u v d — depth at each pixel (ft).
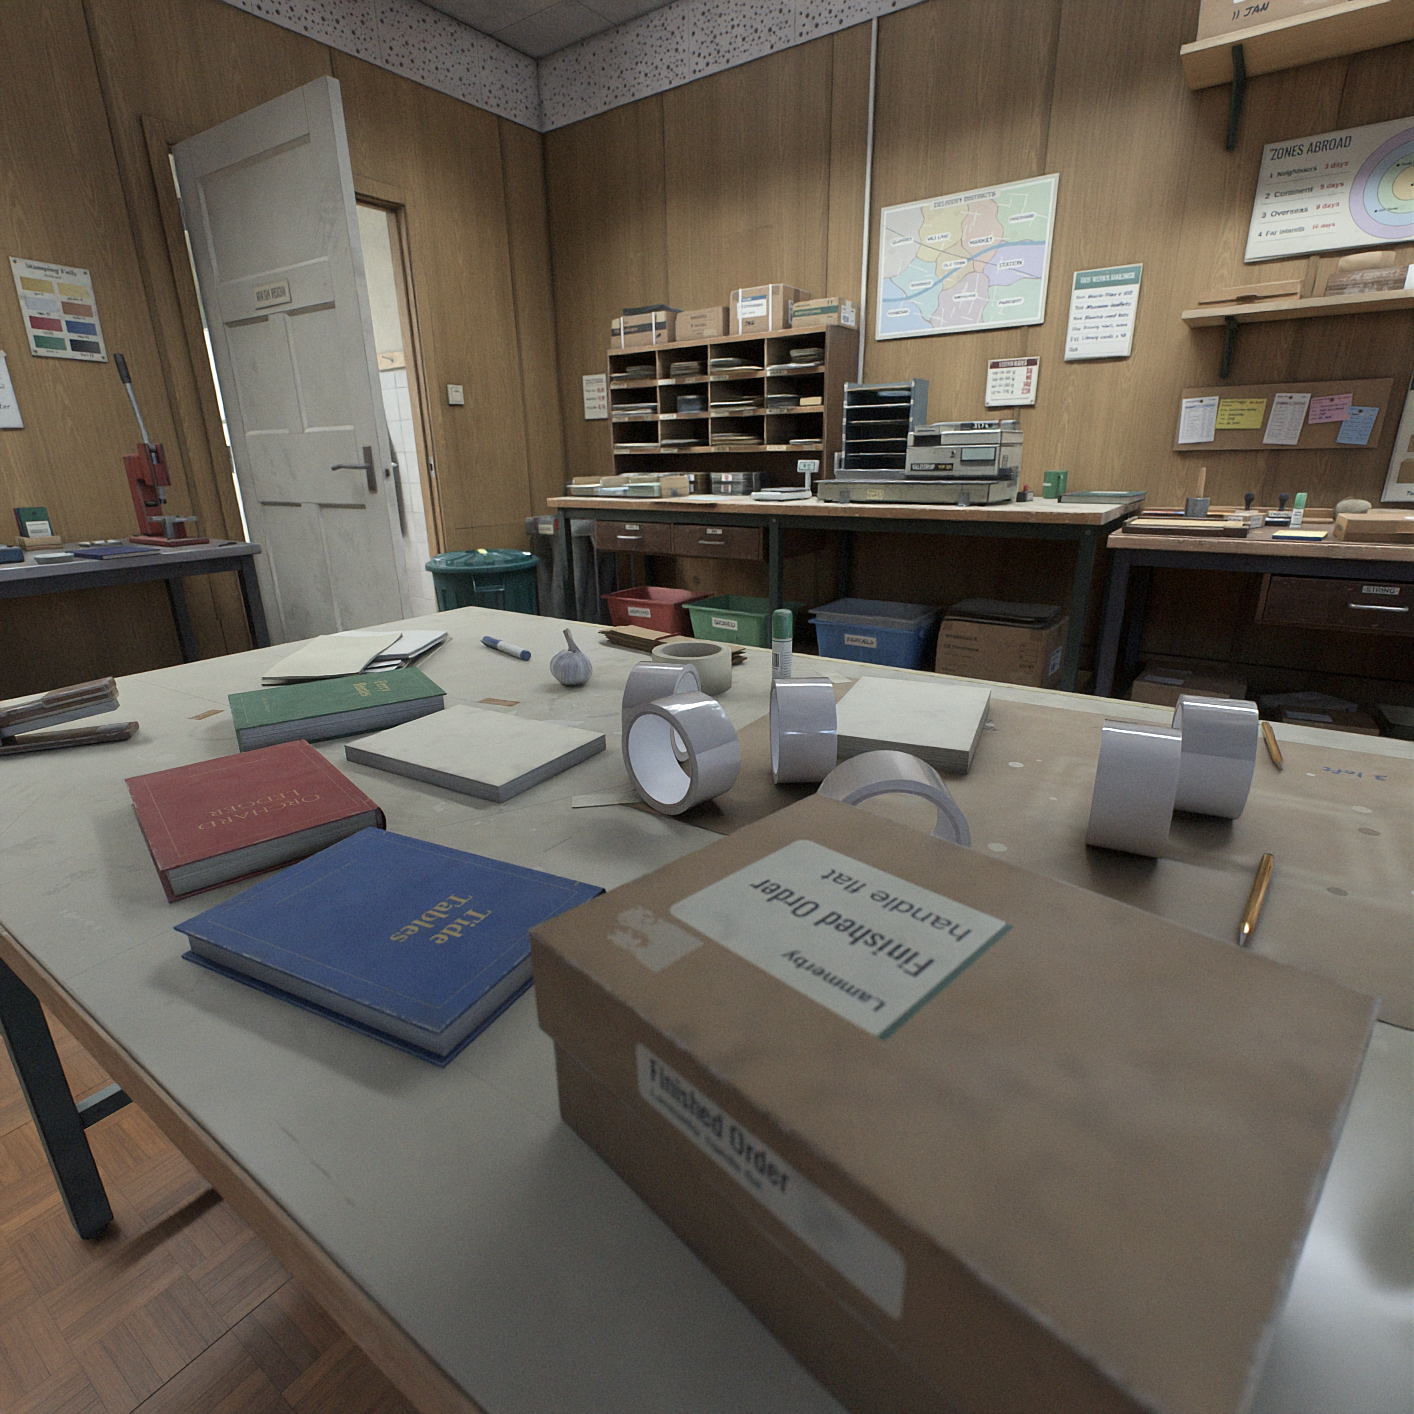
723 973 0.956
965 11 8.802
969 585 10.494
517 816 2.126
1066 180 8.679
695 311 10.785
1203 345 8.372
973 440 8.439
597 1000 0.955
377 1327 0.893
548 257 13.012
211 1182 1.161
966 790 2.228
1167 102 8.013
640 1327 0.878
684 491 11.130
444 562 10.976
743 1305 0.894
